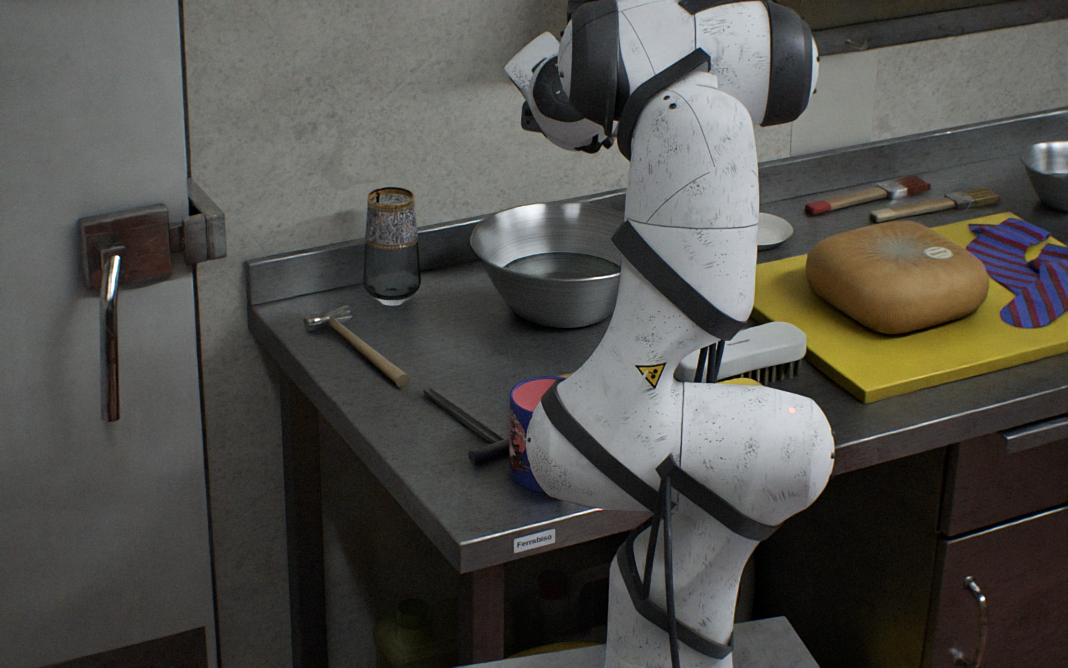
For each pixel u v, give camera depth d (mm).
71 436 2742
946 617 2838
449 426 2604
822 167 3217
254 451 2994
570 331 2826
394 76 2849
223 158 2786
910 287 2747
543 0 2902
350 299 2899
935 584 2820
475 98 2919
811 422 1823
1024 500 2813
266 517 3048
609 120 1837
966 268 2790
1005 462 2765
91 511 2802
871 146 3244
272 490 3034
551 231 2935
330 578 3143
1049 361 2772
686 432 1814
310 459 2955
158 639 2931
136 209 2644
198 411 2813
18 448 2715
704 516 1839
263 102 2778
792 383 2711
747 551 1868
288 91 2788
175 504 2856
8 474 2723
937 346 2761
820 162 3212
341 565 3143
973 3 3239
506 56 2913
